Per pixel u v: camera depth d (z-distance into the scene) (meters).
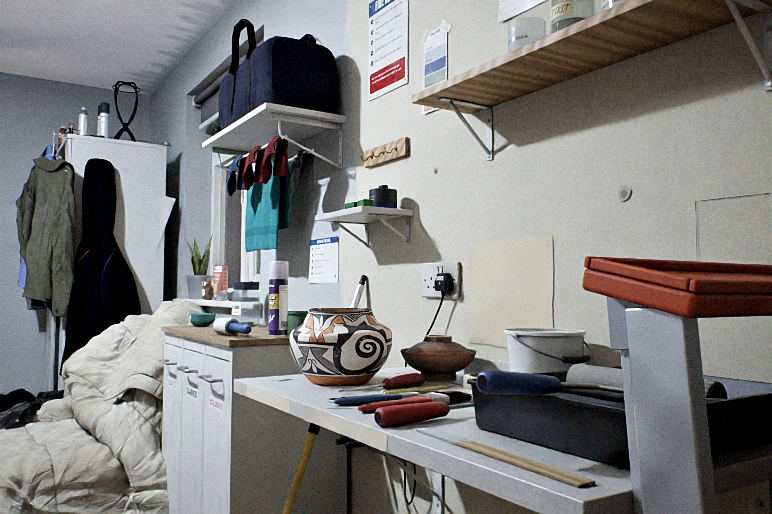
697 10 0.966
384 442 0.904
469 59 1.556
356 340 1.300
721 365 1.008
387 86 1.860
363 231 1.957
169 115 4.033
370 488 1.875
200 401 2.012
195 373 2.066
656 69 1.122
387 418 0.928
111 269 3.351
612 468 0.725
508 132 1.432
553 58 1.168
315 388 1.304
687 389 0.567
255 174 2.212
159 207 3.612
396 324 1.787
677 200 1.080
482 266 1.489
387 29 1.870
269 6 2.667
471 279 1.520
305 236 2.302
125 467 2.310
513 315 1.398
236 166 2.336
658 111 1.116
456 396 1.135
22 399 3.414
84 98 4.285
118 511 2.338
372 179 1.922
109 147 3.493
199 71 3.503
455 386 1.341
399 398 1.154
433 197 1.661
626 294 0.613
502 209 1.441
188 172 3.692
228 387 1.796
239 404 1.784
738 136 0.997
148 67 3.933
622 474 0.702
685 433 0.567
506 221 1.429
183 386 2.179
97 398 2.706
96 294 3.320
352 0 2.063
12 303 4.019
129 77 4.121
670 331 0.583
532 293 1.352
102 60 3.817
